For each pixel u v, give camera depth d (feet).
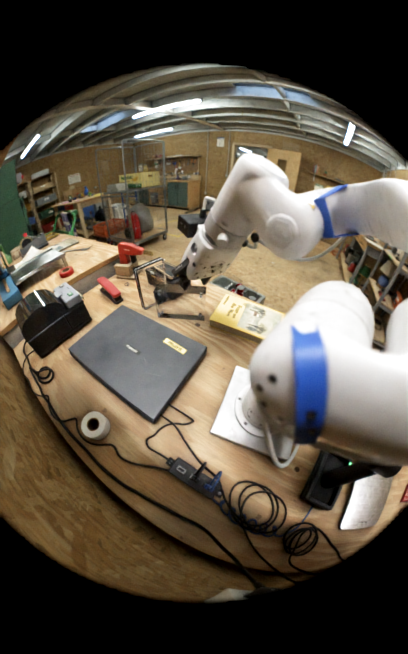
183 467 0.973
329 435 0.325
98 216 11.918
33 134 2.795
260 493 0.894
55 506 0.399
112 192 6.851
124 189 7.175
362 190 0.436
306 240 0.533
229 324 1.746
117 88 2.059
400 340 0.284
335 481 0.736
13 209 3.241
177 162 14.302
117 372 1.347
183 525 0.757
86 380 1.382
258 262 8.477
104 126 6.716
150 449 1.059
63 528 0.301
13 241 3.851
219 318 1.797
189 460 1.045
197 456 1.065
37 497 0.355
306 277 7.862
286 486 0.910
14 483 0.300
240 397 1.263
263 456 1.061
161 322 1.868
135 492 0.864
